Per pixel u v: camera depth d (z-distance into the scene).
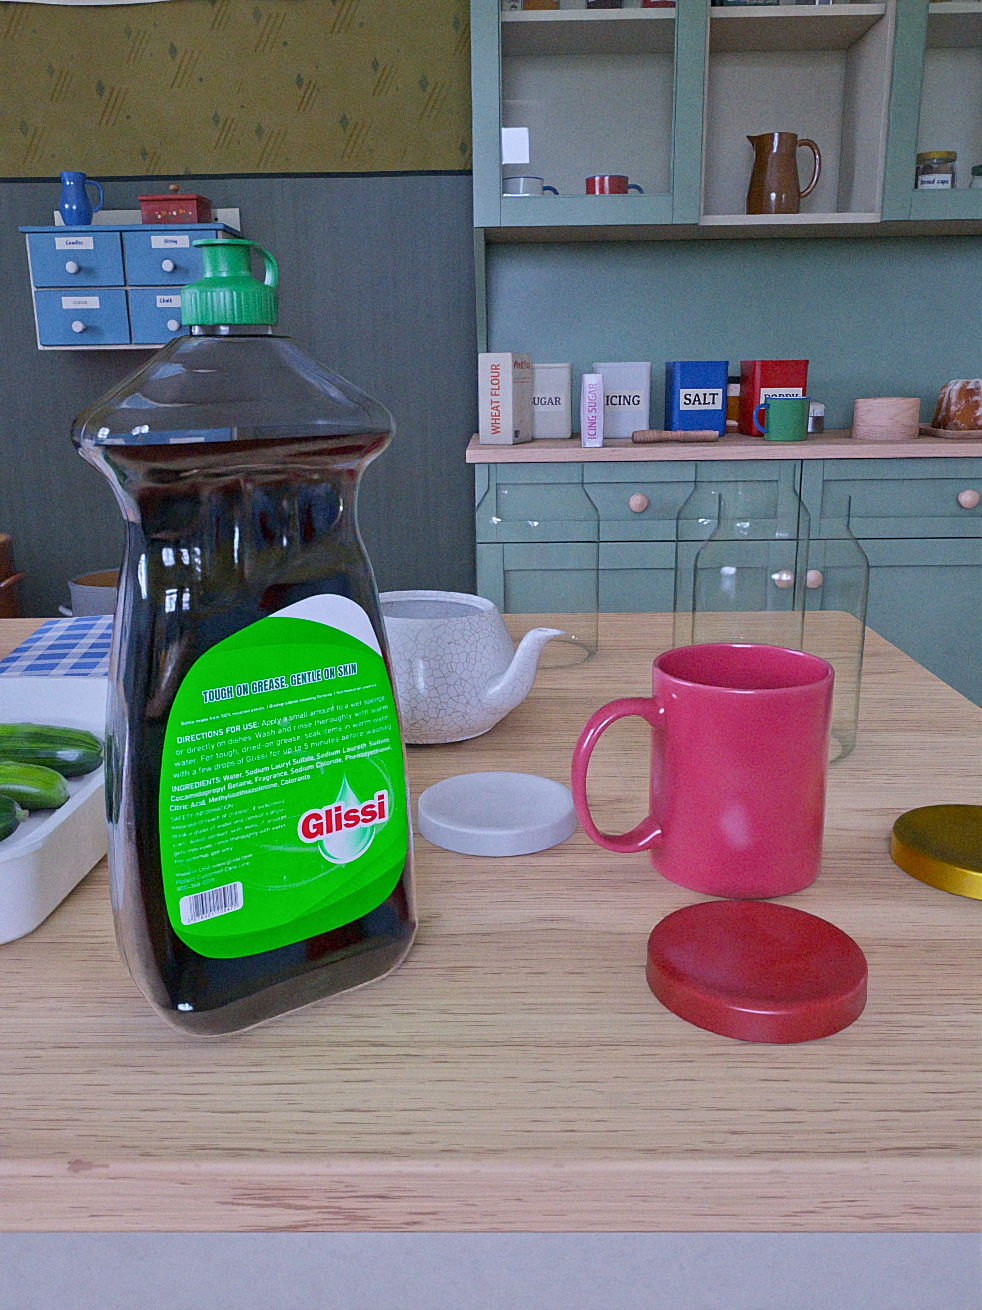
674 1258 0.393
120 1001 0.411
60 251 2.191
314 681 0.379
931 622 2.067
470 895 0.489
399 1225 0.330
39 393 2.441
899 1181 0.324
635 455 1.972
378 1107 0.350
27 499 2.502
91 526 2.516
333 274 2.366
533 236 2.214
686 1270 0.394
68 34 2.252
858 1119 0.342
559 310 2.349
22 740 0.616
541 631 0.634
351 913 0.407
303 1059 0.375
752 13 1.996
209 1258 0.396
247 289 0.347
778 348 2.363
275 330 2.398
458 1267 0.395
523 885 0.497
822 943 0.421
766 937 0.426
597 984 0.418
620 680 0.815
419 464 2.469
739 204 2.298
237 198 2.329
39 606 2.567
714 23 2.034
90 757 0.617
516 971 0.427
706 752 0.469
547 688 0.797
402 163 2.307
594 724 0.483
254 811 0.375
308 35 2.246
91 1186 0.328
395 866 0.416
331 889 0.401
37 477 2.489
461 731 0.667
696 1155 0.327
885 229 2.177
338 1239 0.393
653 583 2.056
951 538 2.021
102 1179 0.328
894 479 1.999
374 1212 0.329
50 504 2.505
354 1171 0.326
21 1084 0.364
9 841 0.544
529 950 0.442
